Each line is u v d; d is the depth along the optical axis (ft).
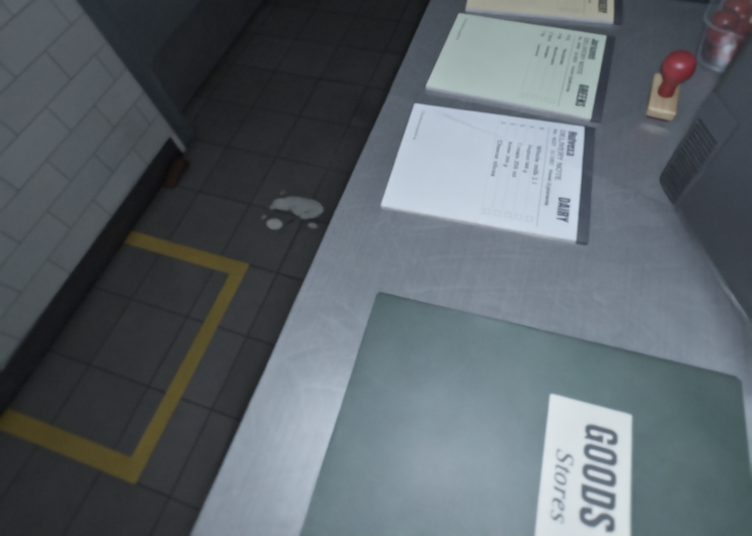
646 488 1.136
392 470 1.199
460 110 1.909
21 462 4.087
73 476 3.991
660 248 1.543
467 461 1.196
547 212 1.626
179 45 5.910
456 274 1.554
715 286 1.461
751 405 1.280
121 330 4.652
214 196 5.441
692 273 1.489
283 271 4.857
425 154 1.804
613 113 1.864
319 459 1.294
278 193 5.390
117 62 4.673
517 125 1.844
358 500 1.170
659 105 1.787
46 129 4.137
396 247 1.625
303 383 1.406
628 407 1.232
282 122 5.977
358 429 1.257
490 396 1.274
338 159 5.584
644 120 1.833
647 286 1.479
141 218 5.359
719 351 1.359
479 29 2.166
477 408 1.261
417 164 1.781
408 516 1.144
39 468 4.048
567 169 1.715
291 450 1.311
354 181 1.788
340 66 6.448
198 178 5.603
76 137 4.422
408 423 1.255
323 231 5.074
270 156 5.694
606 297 1.471
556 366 1.301
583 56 2.019
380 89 6.148
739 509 1.103
